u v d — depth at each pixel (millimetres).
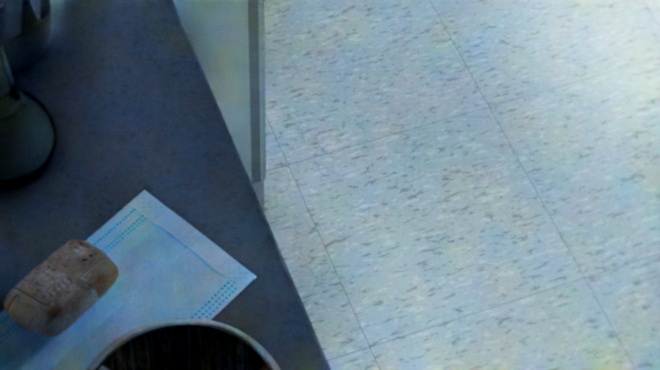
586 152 2128
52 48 1037
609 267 2017
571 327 1961
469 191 2083
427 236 2037
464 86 2192
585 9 2287
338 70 2202
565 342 1948
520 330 1956
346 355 1927
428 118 2155
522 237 2041
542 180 2097
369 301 1975
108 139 993
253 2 1663
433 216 2057
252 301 924
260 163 1907
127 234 949
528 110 2169
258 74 1765
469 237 2038
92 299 903
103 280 906
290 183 2082
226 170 981
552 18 2274
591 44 2246
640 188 2094
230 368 822
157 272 932
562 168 2110
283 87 2181
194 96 1016
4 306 905
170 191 970
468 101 2176
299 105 2162
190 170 980
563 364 1929
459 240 2035
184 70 1029
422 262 2013
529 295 1988
